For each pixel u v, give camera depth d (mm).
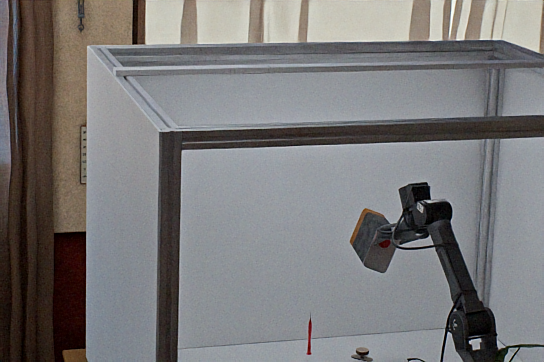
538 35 4649
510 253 3658
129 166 2748
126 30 4283
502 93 3677
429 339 3736
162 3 4278
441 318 3817
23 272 4341
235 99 3509
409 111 3655
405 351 3642
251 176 3566
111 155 2996
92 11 4241
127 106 2756
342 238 3678
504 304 3703
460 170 3735
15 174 4184
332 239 3671
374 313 3754
